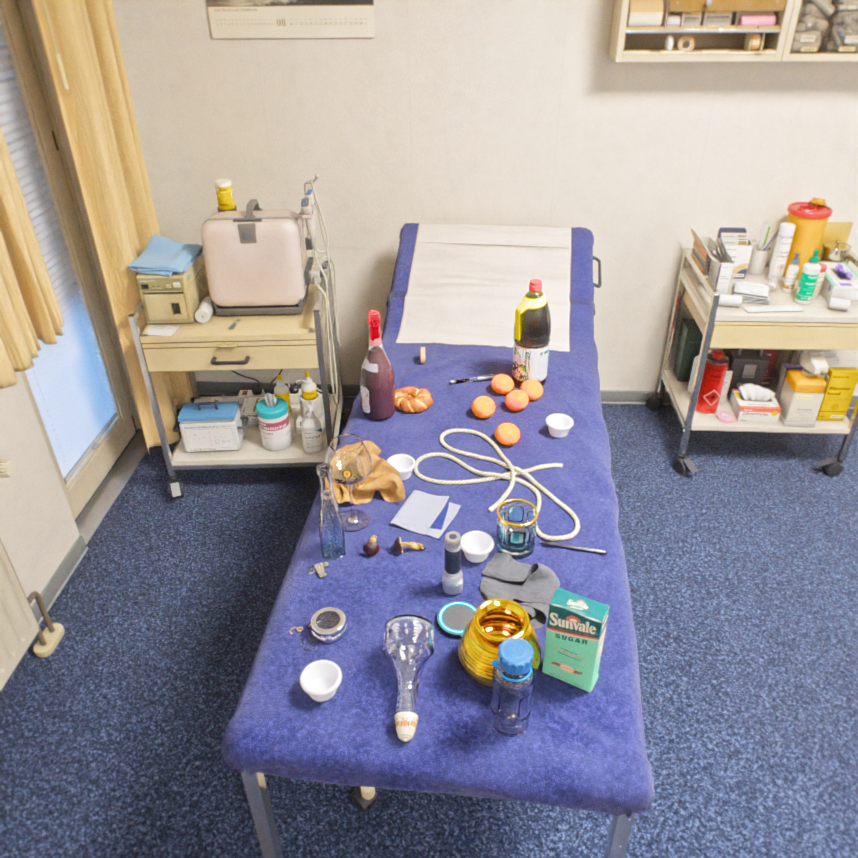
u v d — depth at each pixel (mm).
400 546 1542
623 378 3204
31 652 2164
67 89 2127
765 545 2502
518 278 2523
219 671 2100
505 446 1884
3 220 1804
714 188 2739
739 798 1776
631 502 2698
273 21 2514
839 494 2722
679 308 2926
